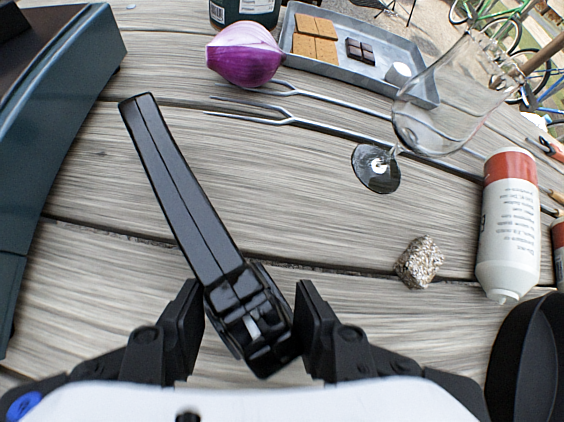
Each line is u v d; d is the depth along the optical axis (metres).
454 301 0.199
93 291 0.151
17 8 0.105
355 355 0.062
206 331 0.159
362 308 0.183
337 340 0.069
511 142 0.320
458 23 2.228
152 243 0.871
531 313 0.167
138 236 0.193
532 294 0.224
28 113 0.114
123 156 0.187
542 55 0.564
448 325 0.190
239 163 0.203
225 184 0.195
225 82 0.231
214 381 0.148
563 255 0.229
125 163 0.186
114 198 0.175
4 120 0.100
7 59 0.110
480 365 0.182
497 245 0.179
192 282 0.103
